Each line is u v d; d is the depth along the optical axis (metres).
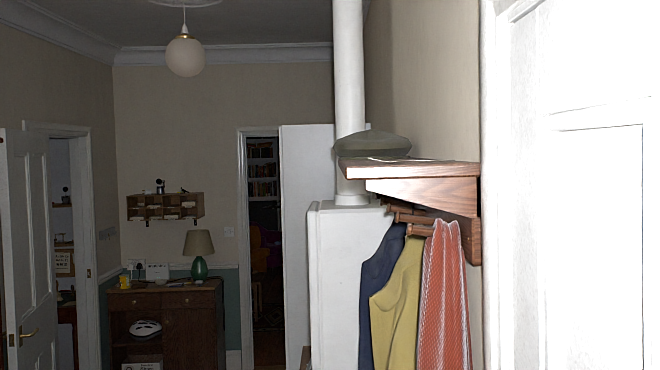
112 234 4.808
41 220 3.417
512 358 0.759
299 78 4.972
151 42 4.661
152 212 4.952
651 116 0.417
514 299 0.741
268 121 4.989
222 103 4.978
